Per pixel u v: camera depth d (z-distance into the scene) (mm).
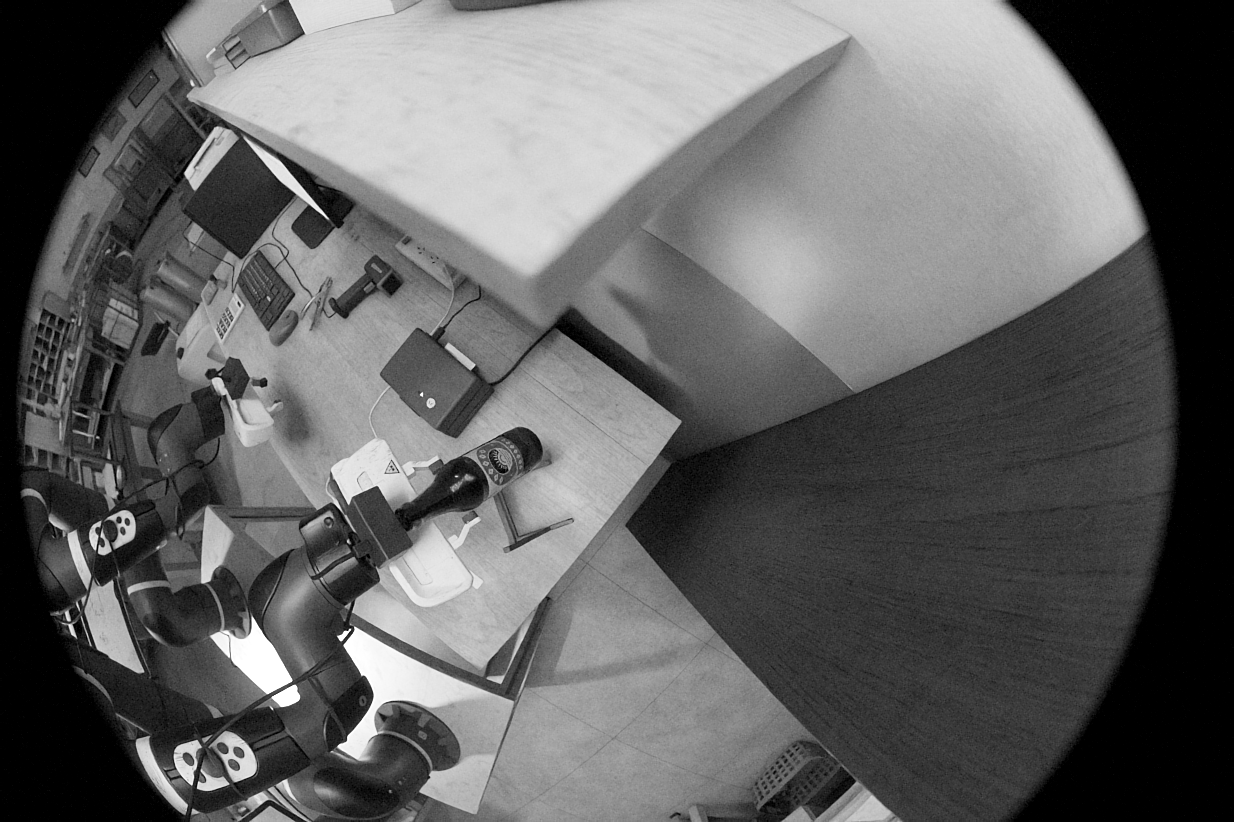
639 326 640
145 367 1523
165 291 1026
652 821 1093
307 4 65
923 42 59
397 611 1091
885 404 289
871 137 144
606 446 709
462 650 629
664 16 73
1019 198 83
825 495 305
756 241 306
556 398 725
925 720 73
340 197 822
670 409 916
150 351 1160
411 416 715
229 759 88
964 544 120
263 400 718
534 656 1300
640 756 1199
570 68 63
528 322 753
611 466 702
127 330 1426
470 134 58
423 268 757
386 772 341
